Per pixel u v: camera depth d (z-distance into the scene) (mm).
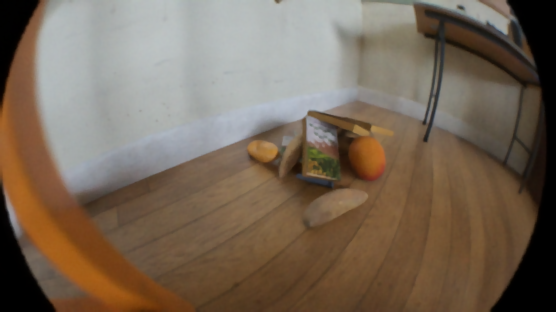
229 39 489
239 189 420
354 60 1172
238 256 259
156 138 430
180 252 248
